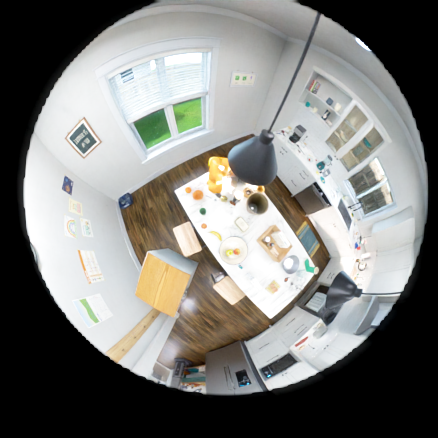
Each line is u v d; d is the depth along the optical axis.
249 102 2.085
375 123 0.415
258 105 2.303
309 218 2.375
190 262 1.615
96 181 1.195
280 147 2.117
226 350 0.776
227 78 1.323
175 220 2.055
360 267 0.975
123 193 1.947
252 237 1.227
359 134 0.774
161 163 2.163
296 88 1.411
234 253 1.081
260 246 1.193
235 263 1.030
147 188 2.221
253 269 1.081
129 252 1.515
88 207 0.932
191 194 1.344
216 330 1.191
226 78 1.316
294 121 1.971
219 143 2.822
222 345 0.963
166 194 2.230
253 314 1.424
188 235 1.400
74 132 0.402
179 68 0.847
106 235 1.135
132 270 1.273
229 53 0.872
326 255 2.019
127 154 1.417
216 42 0.626
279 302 0.905
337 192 1.660
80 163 0.738
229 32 0.495
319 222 2.044
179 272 1.081
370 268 0.731
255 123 2.927
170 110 1.434
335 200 1.603
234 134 2.871
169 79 0.920
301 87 1.313
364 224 1.270
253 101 2.107
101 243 0.931
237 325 1.284
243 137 3.145
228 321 1.326
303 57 0.108
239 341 0.986
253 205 1.366
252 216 1.324
